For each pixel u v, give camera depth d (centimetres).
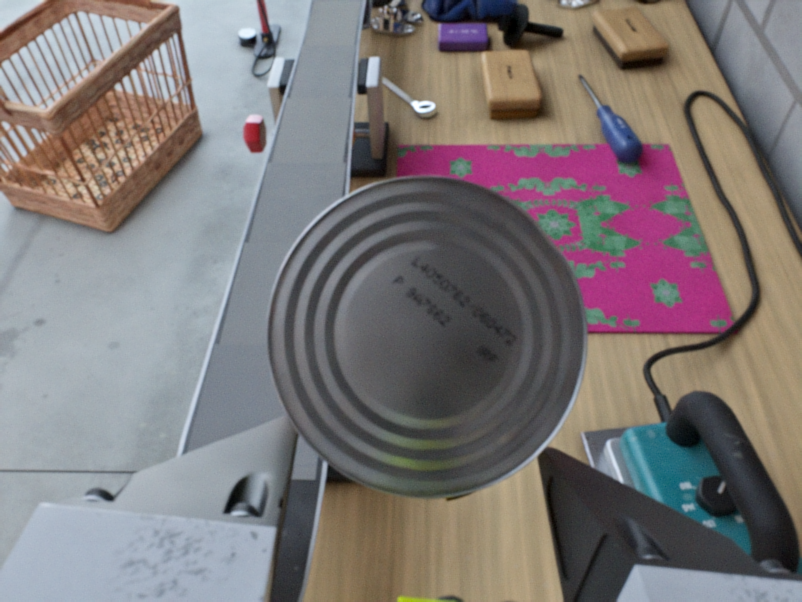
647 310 67.5
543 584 51.1
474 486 15.8
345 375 15.8
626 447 53.0
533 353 16.2
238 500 14.2
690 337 65.7
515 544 53.1
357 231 16.1
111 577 11.2
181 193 213.9
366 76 76.3
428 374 15.9
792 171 80.4
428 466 15.7
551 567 51.9
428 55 100.1
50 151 218.5
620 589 13.8
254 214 61.4
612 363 63.9
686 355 64.3
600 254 72.7
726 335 64.4
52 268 194.1
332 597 50.9
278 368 15.7
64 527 11.8
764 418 59.8
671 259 71.9
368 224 16.2
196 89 251.9
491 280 16.3
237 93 249.5
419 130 88.3
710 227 75.3
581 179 80.7
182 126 222.0
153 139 232.6
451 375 16.0
